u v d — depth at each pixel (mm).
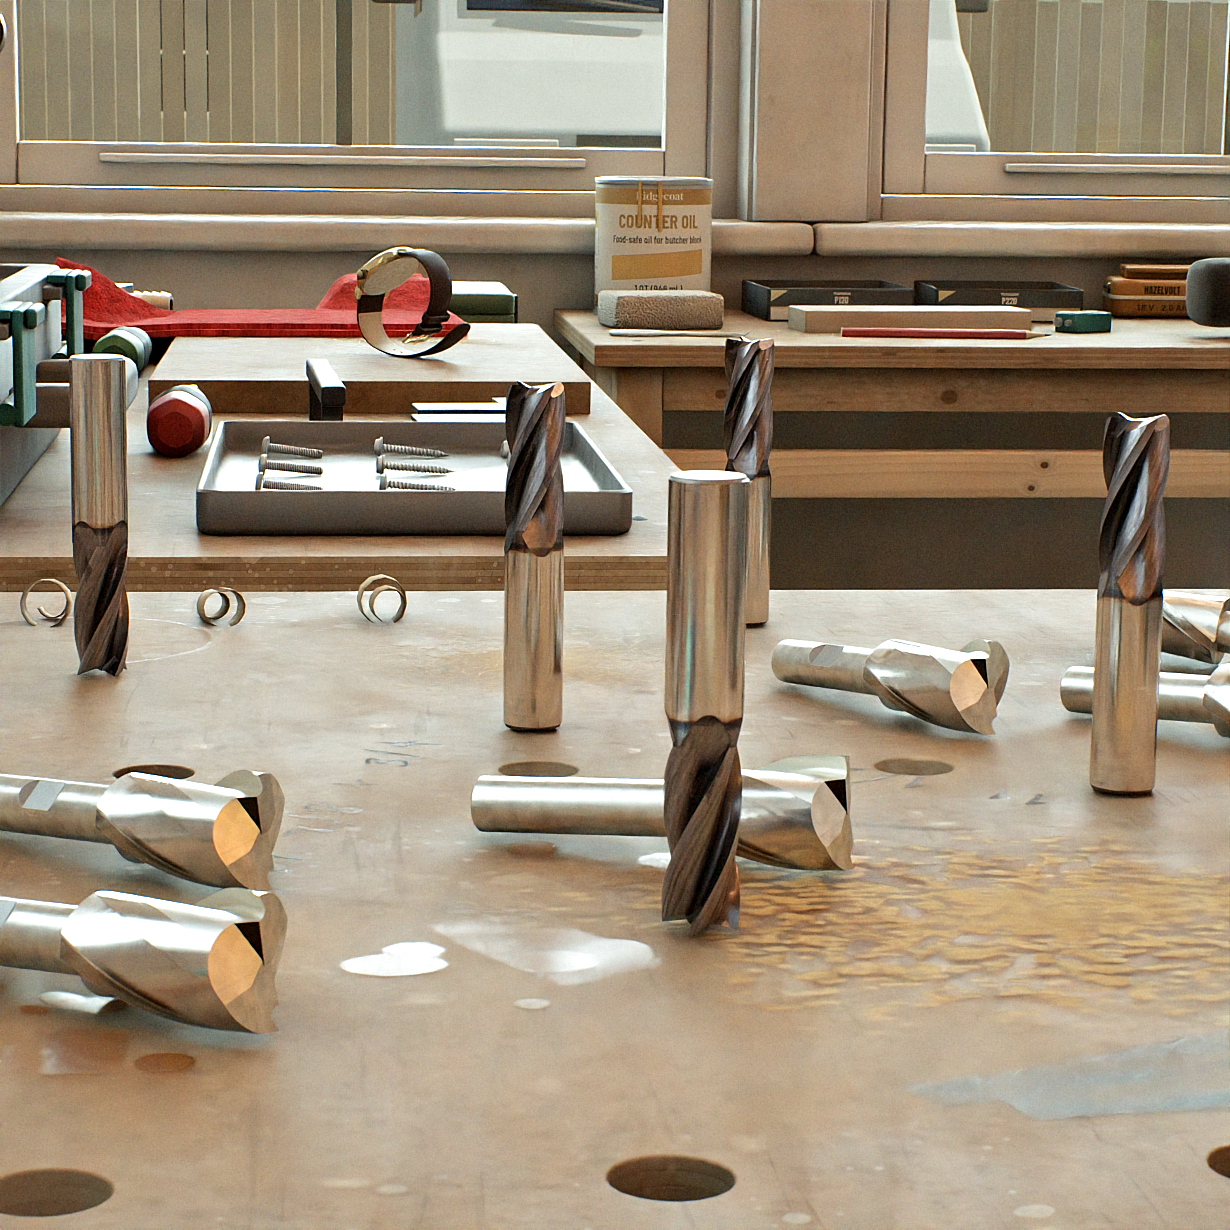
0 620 946
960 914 610
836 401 2406
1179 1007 550
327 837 670
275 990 522
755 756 760
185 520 1179
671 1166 469
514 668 782
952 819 695
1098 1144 476
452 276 2772
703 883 590
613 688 847
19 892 620
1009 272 2823
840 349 2375
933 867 650
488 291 2118
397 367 1682
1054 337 2492
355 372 1647
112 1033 522
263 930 519
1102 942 591
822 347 2373
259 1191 451
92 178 2822
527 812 661
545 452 773
